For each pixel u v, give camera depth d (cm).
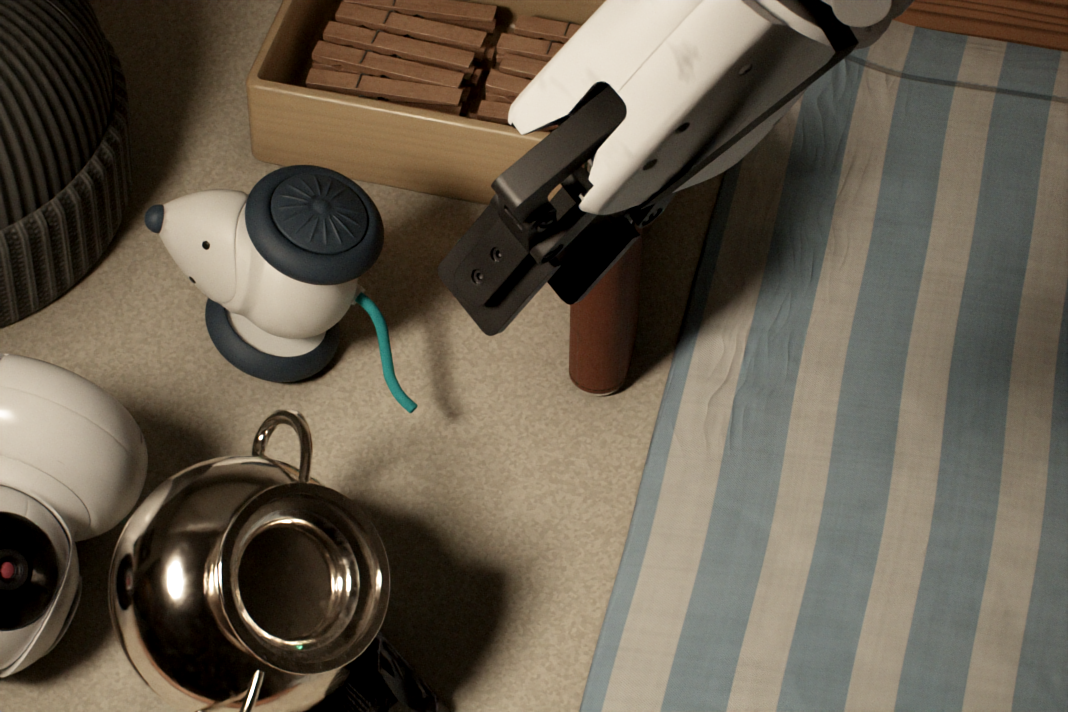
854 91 144.0
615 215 108.0
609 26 97.8
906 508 127.9
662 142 98.1
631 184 99.6
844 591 125.0
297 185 127.4
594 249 108.6
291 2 141.4
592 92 99.2
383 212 139.5
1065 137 142.5
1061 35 145.4
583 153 98.9
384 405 131.9
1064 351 133.7
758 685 121.9
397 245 138.1
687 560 126.1
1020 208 139.4
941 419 131.1
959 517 127.6
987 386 132.4
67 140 131.5
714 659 122.8
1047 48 146.2
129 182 138.5
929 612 124.3
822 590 125.1
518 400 132.1
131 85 144.9
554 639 123.8
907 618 124.1
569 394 132.4
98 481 120.9
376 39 143.1
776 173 140.0
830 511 127.8
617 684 122.0
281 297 127.9
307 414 131.6
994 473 129.2
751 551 126.4
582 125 98.9
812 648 123.1
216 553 115.1
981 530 127.1
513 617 124.5
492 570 126.1
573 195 102.1
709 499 128.2
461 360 133.6
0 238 130.7
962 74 145.2
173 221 128.9
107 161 134.3
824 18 96.5
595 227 108.4
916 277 136.6
